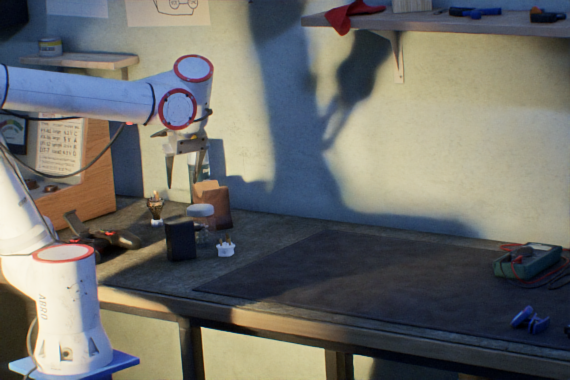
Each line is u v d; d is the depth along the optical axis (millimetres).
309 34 3660
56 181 3902
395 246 3490
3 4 4086
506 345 2854
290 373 3934
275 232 3674
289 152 3774
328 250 3493
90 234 3618
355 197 3694
